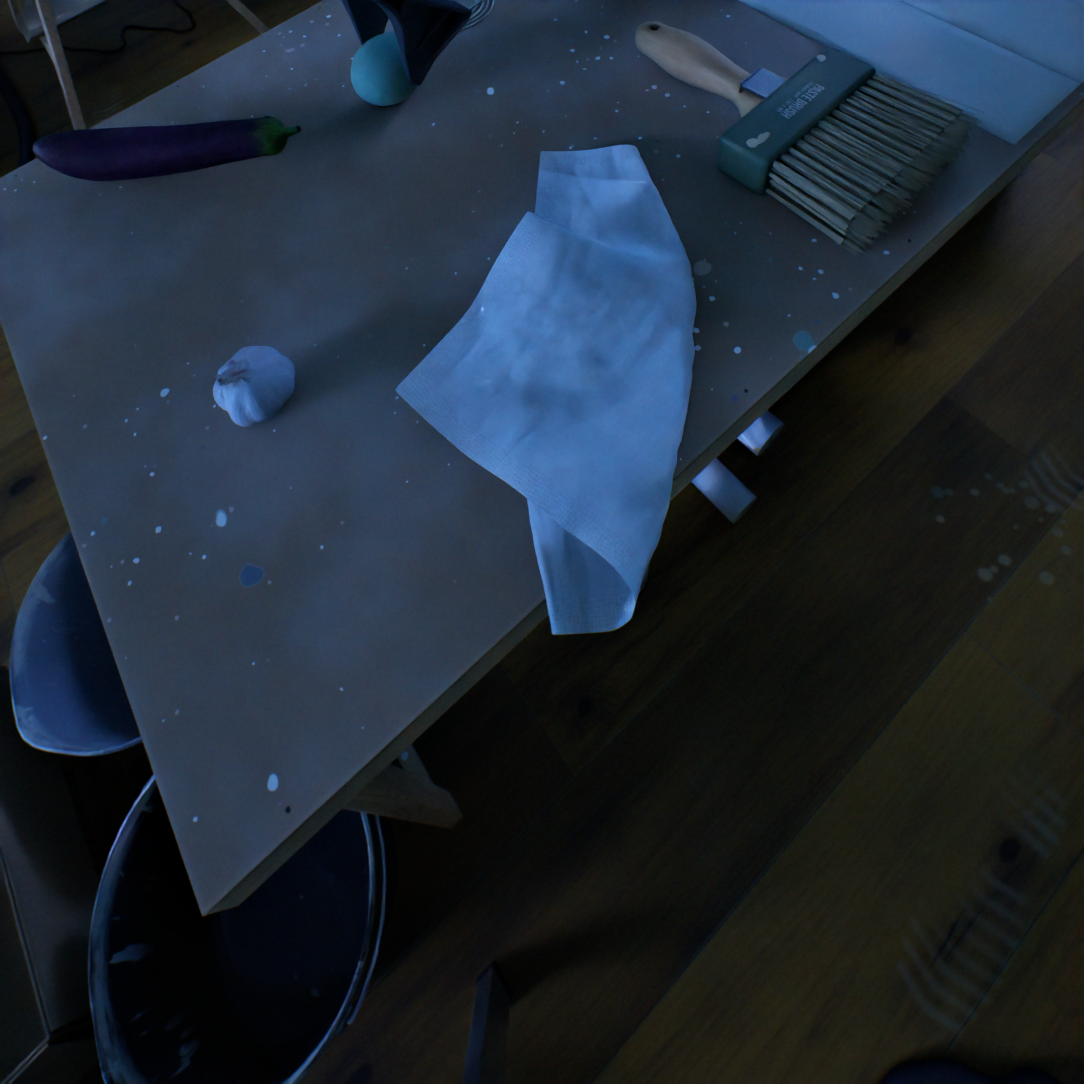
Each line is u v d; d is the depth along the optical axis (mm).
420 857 891
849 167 509
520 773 928
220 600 425
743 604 1008
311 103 684
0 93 1984
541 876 866
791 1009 774
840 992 777
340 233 582
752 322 486
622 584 406
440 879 876
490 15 728
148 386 520
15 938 893
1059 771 859
